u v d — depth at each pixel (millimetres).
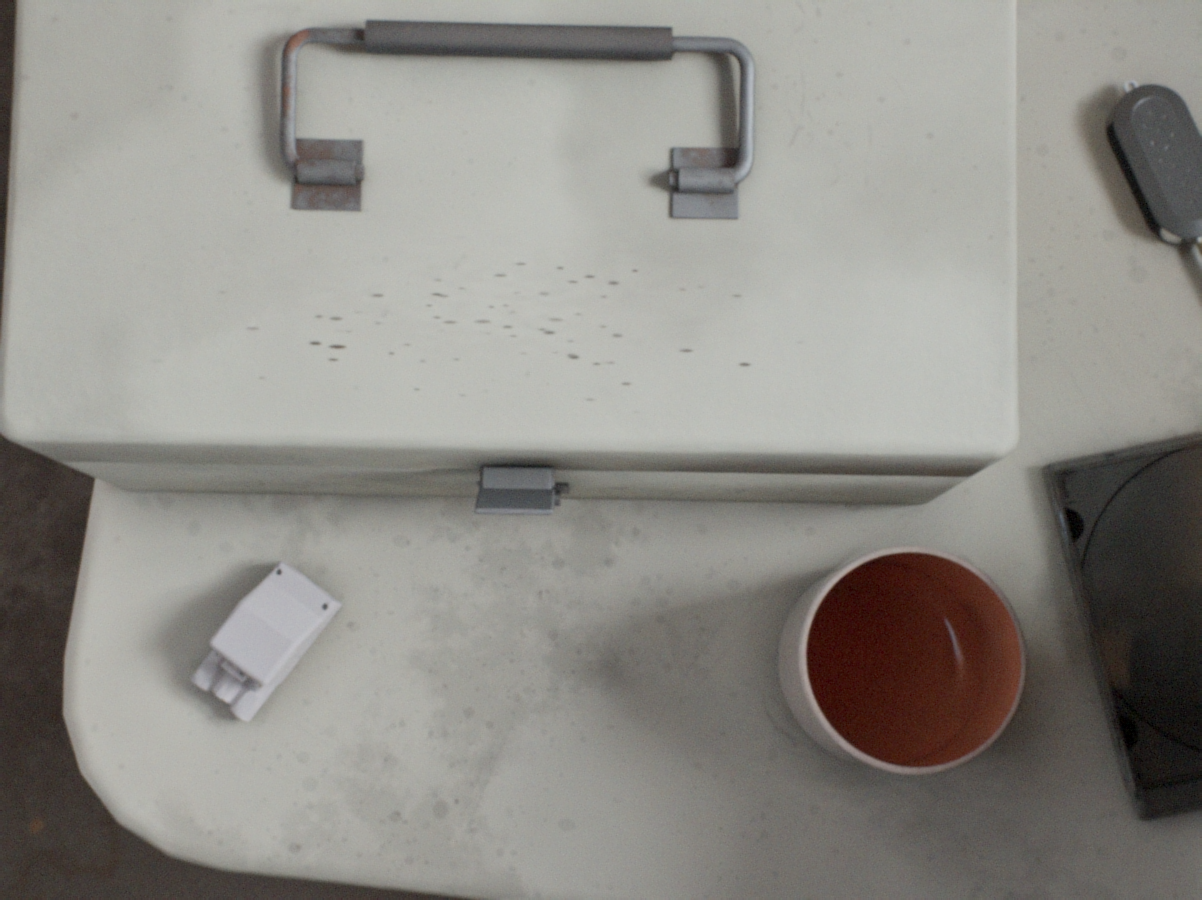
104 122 567
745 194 566
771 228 565
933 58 573
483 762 676
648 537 688
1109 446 695
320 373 557
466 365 557
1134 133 697
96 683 678
